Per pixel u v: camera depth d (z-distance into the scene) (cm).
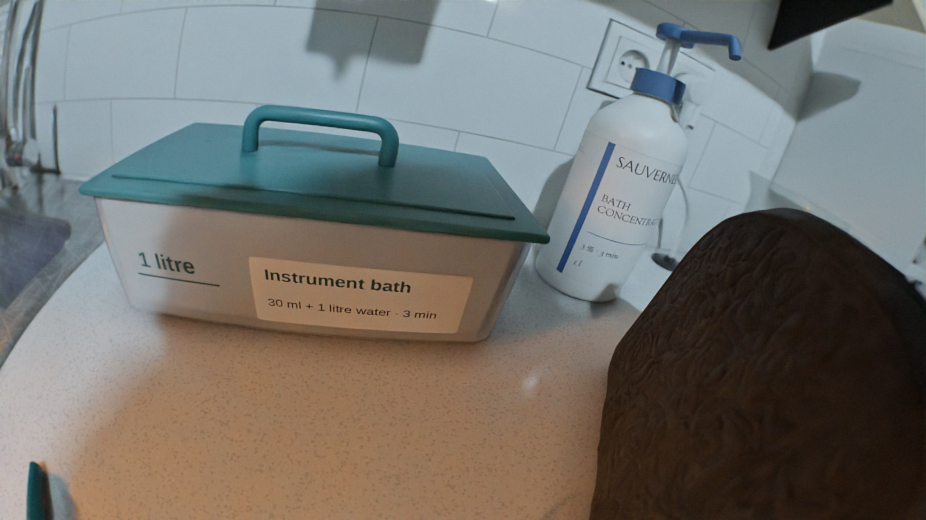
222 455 10.7
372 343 20.3
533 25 30.0
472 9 28.1
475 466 14.8
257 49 25.0
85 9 13.6
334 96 29.5
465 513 12.4
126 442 8.3
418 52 29.3
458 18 28.3
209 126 21.2
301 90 28.3
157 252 13.3
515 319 26.2
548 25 30.2
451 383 19.3
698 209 46.6
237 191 14.2
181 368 13.4
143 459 8.2
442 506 12.4
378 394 17.1
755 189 48.4
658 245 48.3
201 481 9.1
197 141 18.0
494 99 33.3
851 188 34.6
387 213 16.3
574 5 29.5
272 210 14.1
